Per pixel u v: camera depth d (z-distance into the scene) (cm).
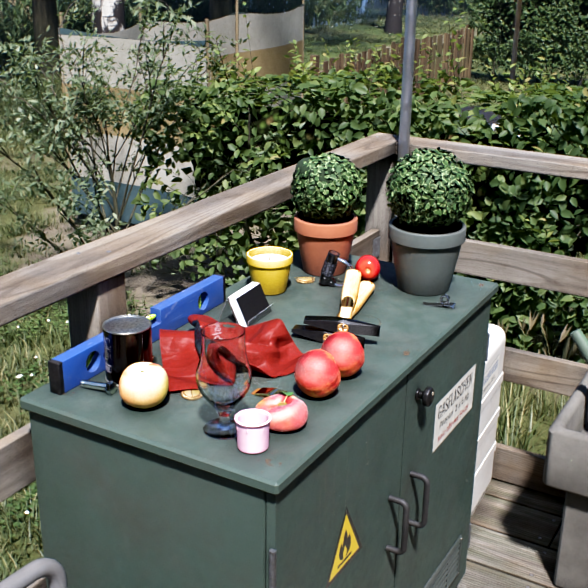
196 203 179.7
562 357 433.9
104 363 146.8
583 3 1225.9
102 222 439.3
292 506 125.1
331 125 422.8
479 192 422.3
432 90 444.3
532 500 247.4
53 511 144.5
